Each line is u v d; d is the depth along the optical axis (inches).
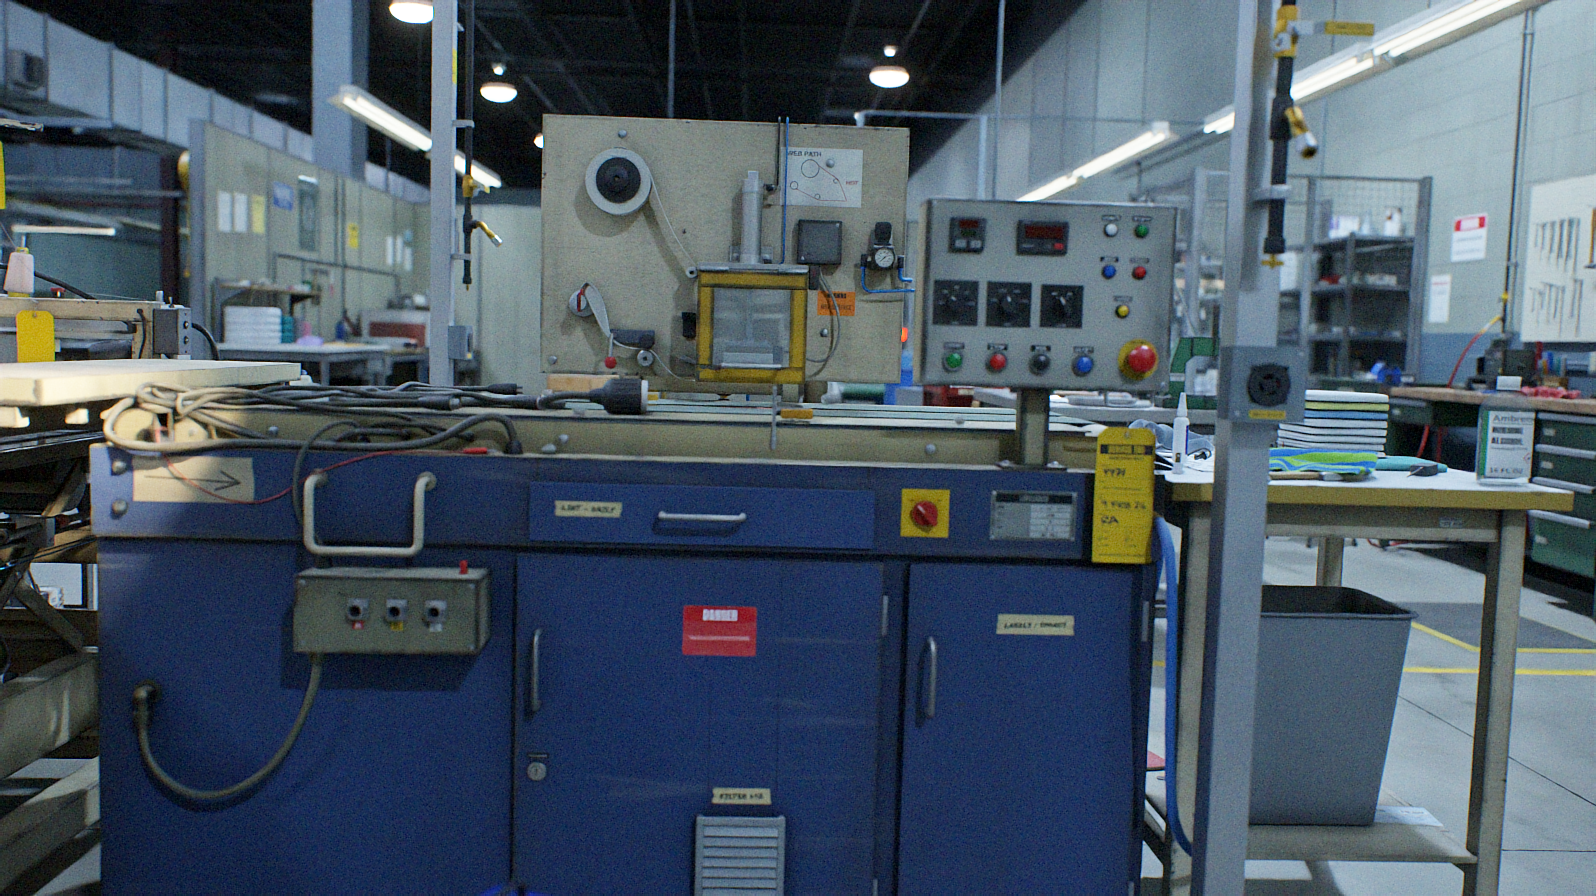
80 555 112.77
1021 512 77.79
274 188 413.96
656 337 94.83
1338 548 107.72
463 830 78.63
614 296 94.48
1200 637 82.33
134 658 77.01
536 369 591.21
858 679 78.05
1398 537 82.69
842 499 77.11
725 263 90.24
